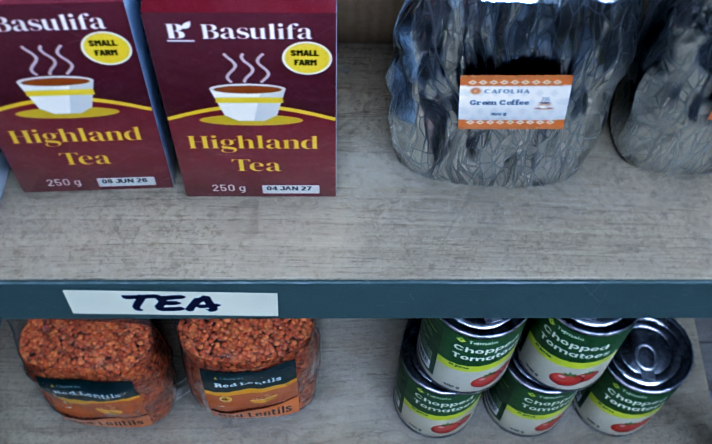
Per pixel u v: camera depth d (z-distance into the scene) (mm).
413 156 492
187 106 434
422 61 426
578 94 441
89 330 741
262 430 830
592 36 405
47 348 736
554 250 489
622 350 758
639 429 832
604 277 482
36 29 395
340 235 492
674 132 473
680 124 465
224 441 825
